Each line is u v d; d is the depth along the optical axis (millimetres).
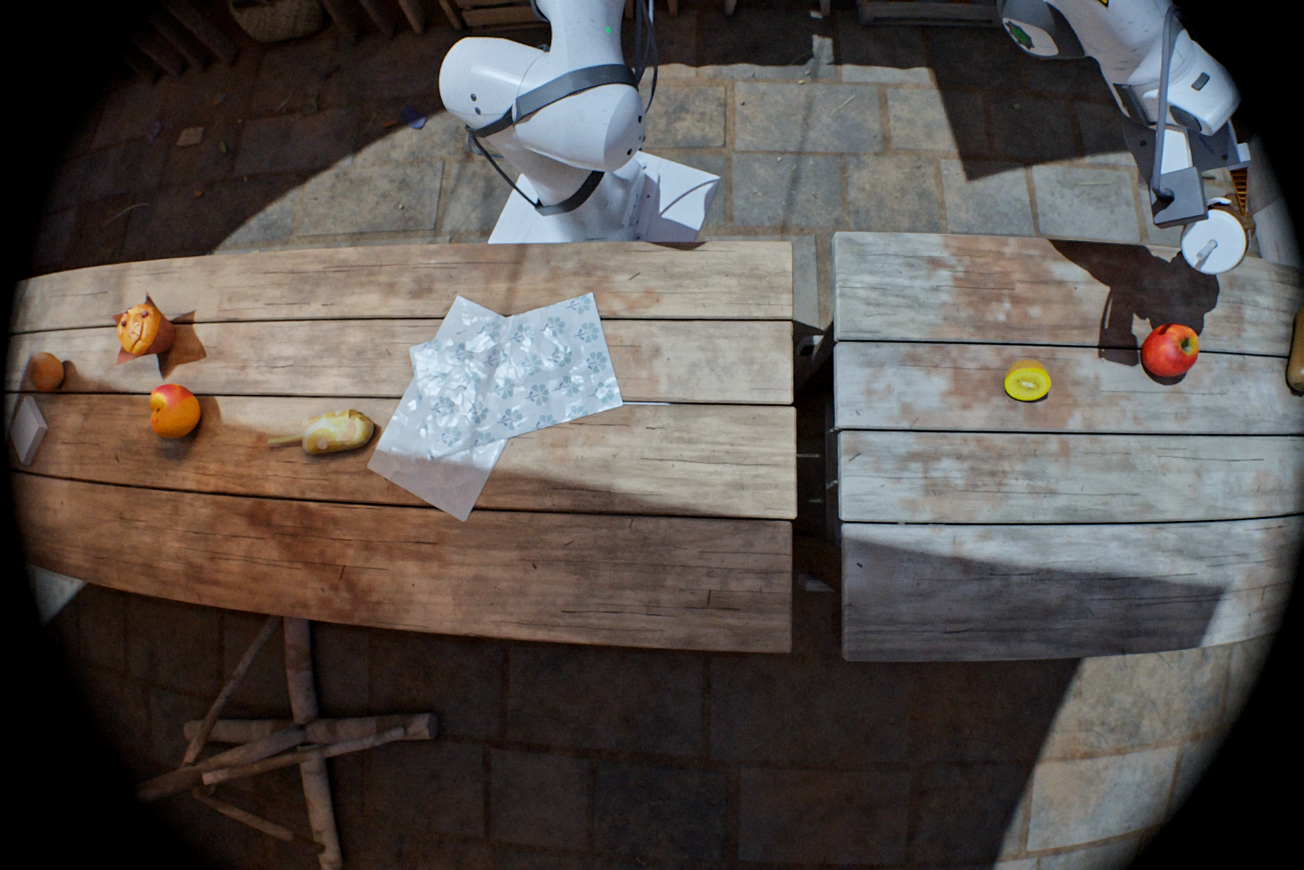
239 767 1092
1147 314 685
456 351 773
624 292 772
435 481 748
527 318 773
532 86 587
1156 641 622
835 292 727
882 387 696
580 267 782
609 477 733
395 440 761
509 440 751
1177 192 404
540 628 710
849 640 653
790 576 699
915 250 721
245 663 1253
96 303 843
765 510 713
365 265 808
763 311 754
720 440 731
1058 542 652
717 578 704
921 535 666
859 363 703
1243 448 647
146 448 791
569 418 748
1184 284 687
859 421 692
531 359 763
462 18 1729
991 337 696
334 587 737
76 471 796
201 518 766
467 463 749
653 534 718
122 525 775
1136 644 624
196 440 786
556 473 739
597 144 600
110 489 786
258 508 762
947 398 688
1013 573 650
